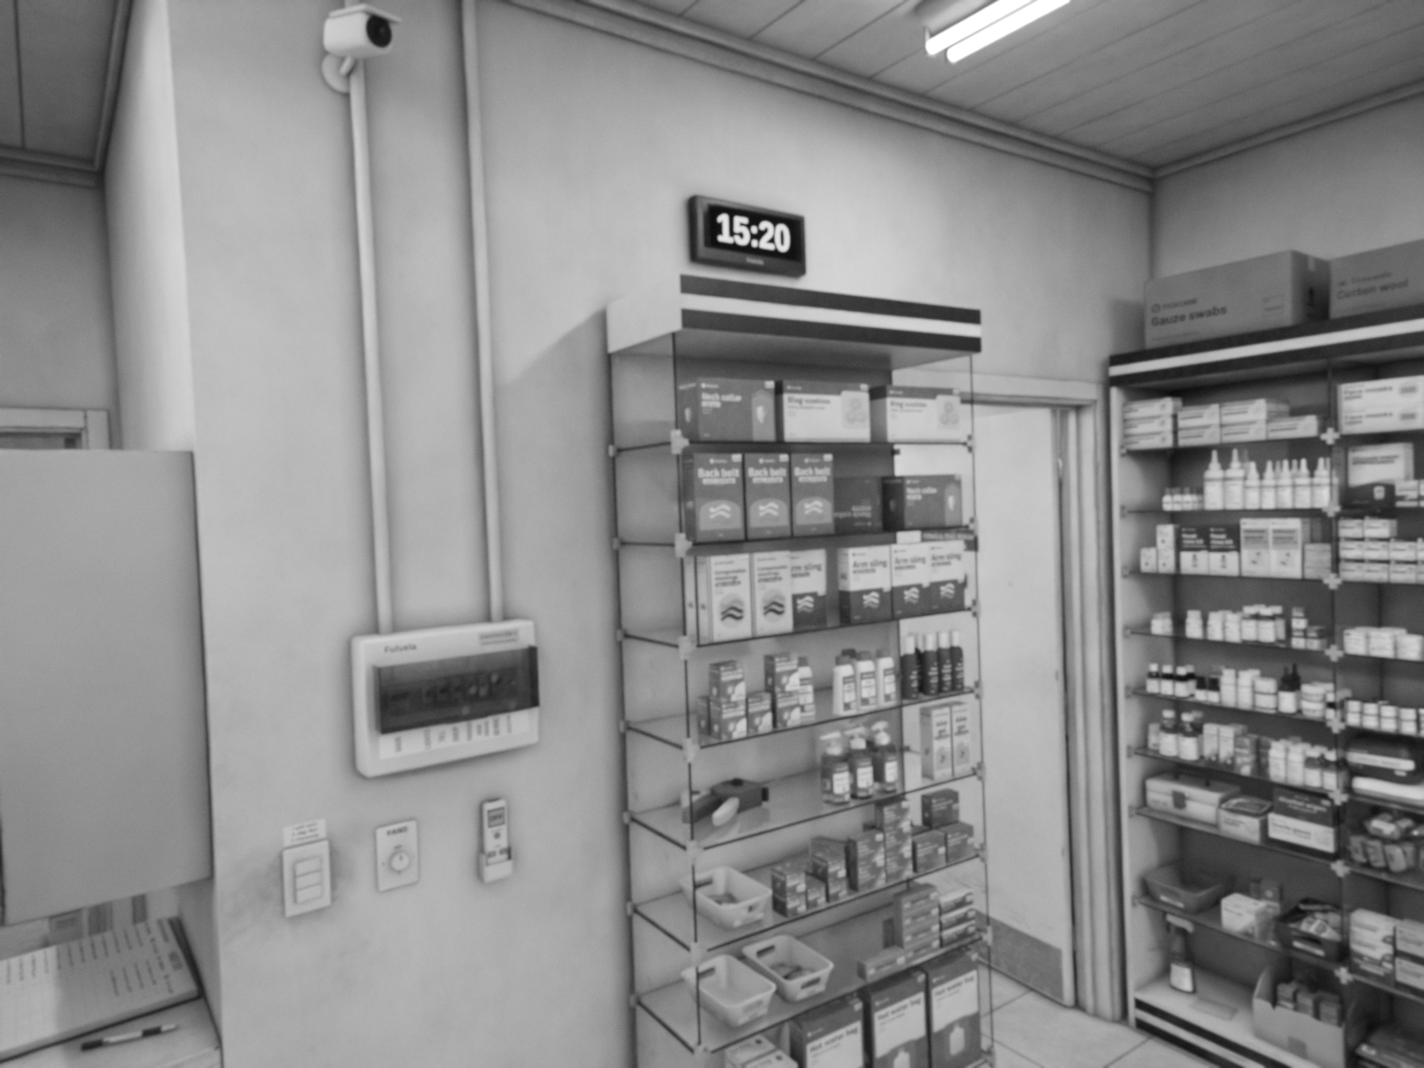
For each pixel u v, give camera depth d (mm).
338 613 1714
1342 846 2695
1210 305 2850
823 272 2406
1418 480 2694
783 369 2267
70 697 1513
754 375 2219
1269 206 2995
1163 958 3237
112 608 1545
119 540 1550
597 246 2023
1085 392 3060
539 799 1948
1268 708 2775
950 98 2608
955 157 2699
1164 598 3244
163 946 1966
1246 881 3132
